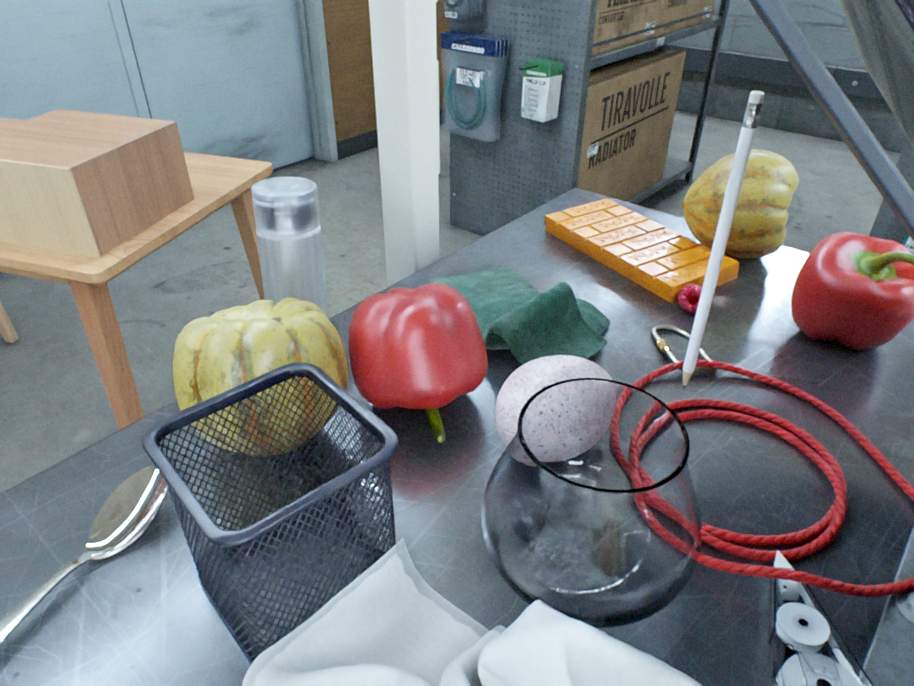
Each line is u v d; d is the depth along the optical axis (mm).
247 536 223
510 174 2670
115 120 1264
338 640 283
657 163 3091
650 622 300
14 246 1172
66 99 2689
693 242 578
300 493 364
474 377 393
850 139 137
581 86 2299
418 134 518
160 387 2043
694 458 385
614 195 2863
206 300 2472
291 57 3405
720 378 448
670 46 4363
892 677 276
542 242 619
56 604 308
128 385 1271
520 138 2562
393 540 290
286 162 3622
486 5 2408
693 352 416
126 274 2639
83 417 1928
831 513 345
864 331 448
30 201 1112
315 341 344
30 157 1092
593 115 2470
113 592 313
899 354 470
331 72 3488
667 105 2939
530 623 254
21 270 1146
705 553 331
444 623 298
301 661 270
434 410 408
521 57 2406
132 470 378
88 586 316
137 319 2365
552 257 594
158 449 257
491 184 2759
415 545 335
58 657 287
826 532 333
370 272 2649
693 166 3401
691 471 377
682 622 300
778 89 4089
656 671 258
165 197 1266
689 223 583
